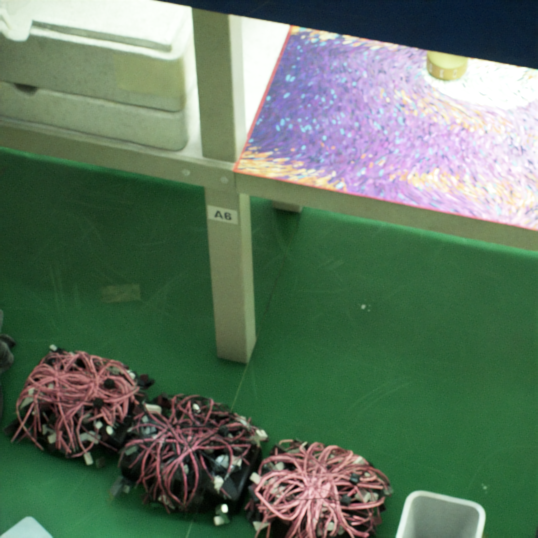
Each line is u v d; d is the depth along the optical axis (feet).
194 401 5.835
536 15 1.678
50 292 6.432
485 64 5.620
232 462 5.688
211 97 5.072
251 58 5.621
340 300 6.437
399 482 5.900
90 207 6.725
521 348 6.303
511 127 5.426
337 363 6.238
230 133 5.186
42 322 6.335
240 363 6.228
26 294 6.423
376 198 5.207
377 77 5.567
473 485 5.898
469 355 6.276
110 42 5.037
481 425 6.068
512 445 6.013
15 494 5.833
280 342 6.297
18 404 5.973
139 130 5.279
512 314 6.410
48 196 6.759
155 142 5.308
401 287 6.486
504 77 5.580
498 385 6.187
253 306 6.106
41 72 5.190
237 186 5.340
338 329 6.344
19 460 5.926
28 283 6.459
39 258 6.543
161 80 5.088
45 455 5.942
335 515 5.615
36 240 6.604
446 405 6.123
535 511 5.833
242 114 5.222
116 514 5.789
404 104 5.485
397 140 5.376
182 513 5.797
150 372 6.192
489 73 5.591
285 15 1.765
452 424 6.068
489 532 5.774
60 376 5.954
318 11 1.749
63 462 5.924
